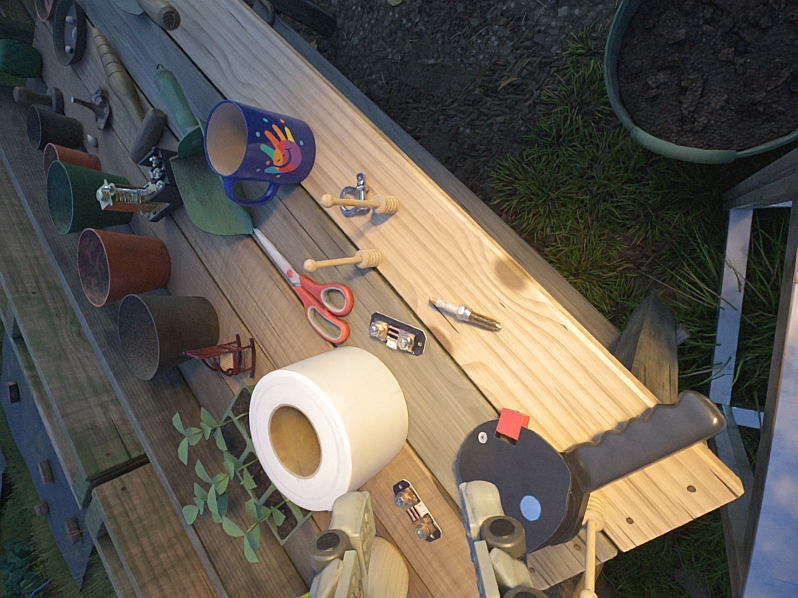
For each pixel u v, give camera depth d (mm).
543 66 1072
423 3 1241
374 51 1360
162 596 571
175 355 603
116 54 761
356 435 396
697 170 902
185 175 591
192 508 511
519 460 364
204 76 621
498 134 1161
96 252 721
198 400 741
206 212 587
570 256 1088
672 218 953
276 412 447
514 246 917
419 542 485
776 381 368
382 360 483
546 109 1081
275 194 526
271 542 638
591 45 1003
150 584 574
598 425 354
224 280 649
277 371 431
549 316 368
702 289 928
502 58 1128
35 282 799
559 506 327
